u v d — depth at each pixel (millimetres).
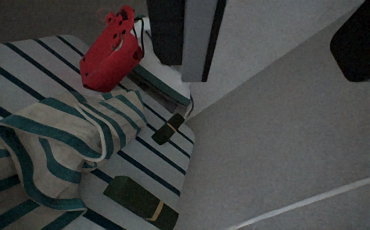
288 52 736
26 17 392
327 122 349
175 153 397
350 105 343
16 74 269
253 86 717
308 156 322
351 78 63
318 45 607
